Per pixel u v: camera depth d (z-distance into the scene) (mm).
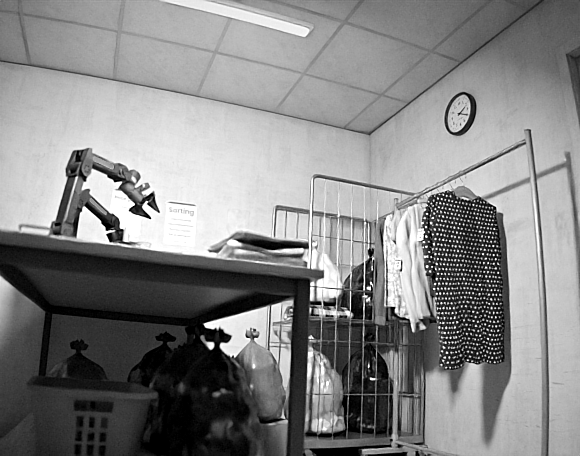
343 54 3014
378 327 3427
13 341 2795
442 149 3120
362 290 3133
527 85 2453
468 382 2607
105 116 3307
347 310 3035
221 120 3623
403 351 3235
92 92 3307
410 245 2449
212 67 3210
